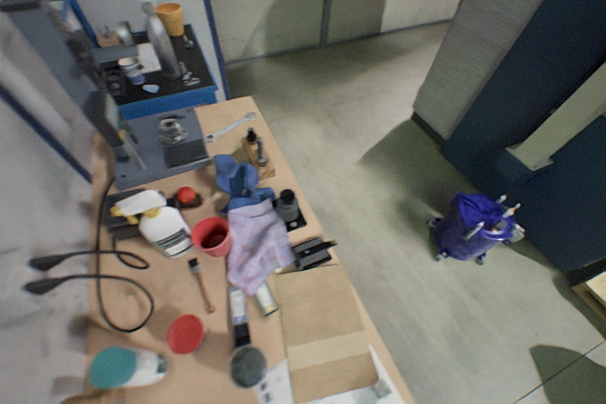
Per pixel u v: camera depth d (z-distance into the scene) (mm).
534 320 1515
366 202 1980
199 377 613
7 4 556
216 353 642
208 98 1259
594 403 1298
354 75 3000
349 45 3415
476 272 1676
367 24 3404
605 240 1407
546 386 1335
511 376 1358
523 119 1591
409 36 3585
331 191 2036
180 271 758
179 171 940
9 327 477
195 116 1087
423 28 3736
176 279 745
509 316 1526
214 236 815
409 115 2591
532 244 1795
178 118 1078
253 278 737
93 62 698
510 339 1457
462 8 1787
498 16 1605
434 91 2198
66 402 467
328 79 2946
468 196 1509
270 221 856
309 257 757
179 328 612
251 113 1167
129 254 610
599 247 1440
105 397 546
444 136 2245
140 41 1450
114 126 703
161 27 1064
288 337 661
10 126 642
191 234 725
